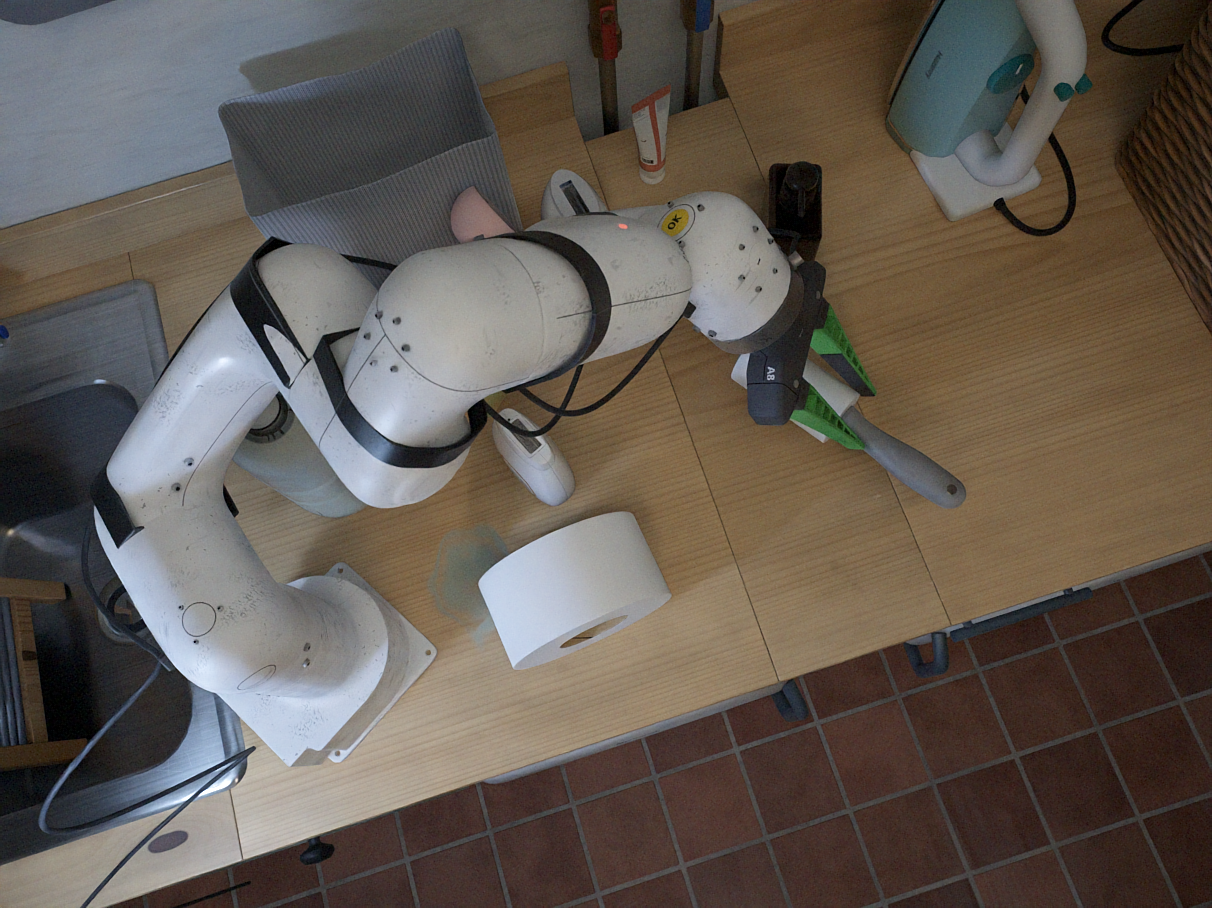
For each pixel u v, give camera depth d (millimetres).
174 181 940
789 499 888
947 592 856
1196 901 1597
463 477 912
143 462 610
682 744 1711
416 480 524
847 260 952
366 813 831
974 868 1629
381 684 797
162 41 793
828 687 1725
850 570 866
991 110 904
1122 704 1689
